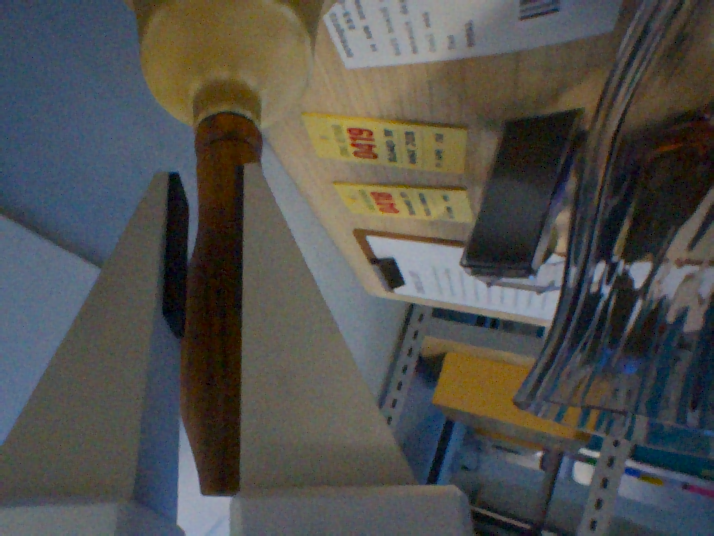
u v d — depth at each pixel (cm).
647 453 264.4
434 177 47.0
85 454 8.0
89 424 8.3
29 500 7.5
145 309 9.2
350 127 42.9
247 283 9.2
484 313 80.4
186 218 11.4
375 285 83.0
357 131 43.1
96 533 7.1
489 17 29.6
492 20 29.7
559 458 204.0
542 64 32.0
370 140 43.8
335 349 8.4
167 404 9.7
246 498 7.0
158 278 9.6
